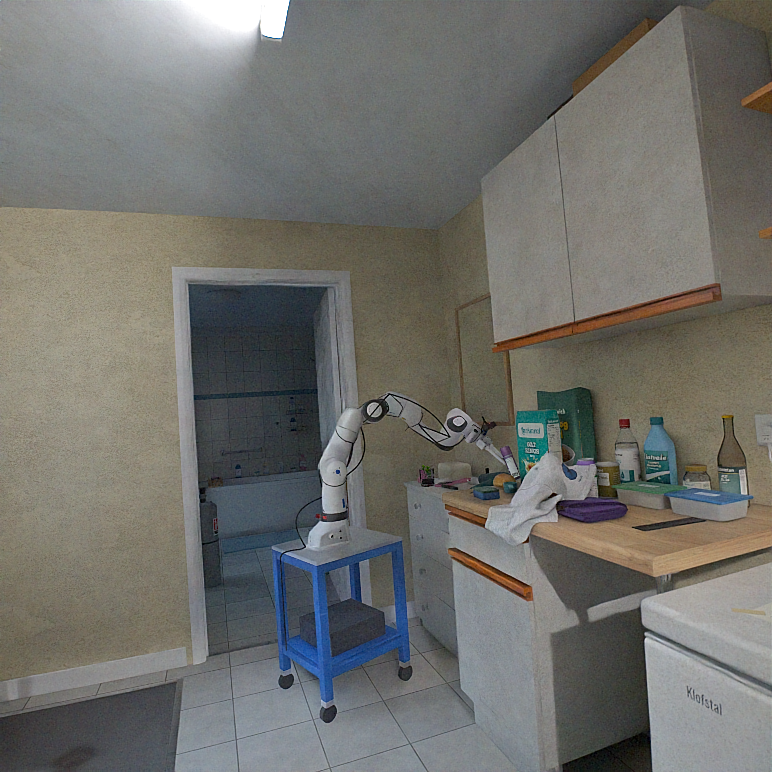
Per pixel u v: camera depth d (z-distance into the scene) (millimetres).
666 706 889
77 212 2479
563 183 1583
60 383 2405
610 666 1517
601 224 1441
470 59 1591
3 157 1940
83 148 1932
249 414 5968
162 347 2573
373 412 2227
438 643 2569
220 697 2186
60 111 1689
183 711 2090
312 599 3308
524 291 1812
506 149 2194
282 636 2223
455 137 2067
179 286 2607
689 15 1160
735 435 1410
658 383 1654
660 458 1539
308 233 2876
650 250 1285
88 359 2453
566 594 1480
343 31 1433
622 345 1793
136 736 1922
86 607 2374
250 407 5978
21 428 2336
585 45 1552
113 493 2450
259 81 1627
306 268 2858
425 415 3043
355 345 2924
